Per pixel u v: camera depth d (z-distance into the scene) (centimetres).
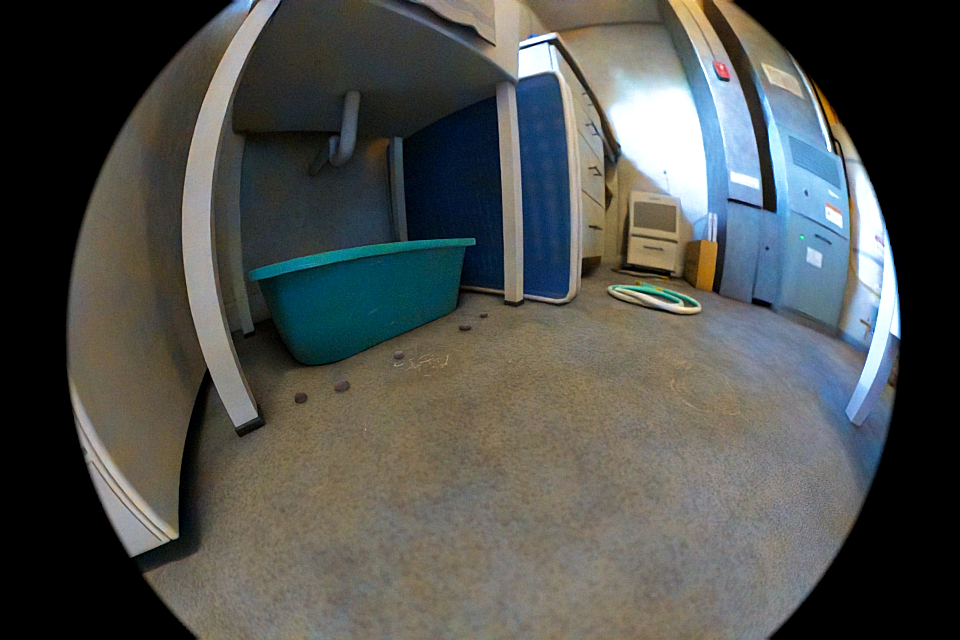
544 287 53.3
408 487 13.3
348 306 28.1
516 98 35.6
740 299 71.8
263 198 41.9
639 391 21.8
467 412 20.8
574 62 40.9
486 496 12.9
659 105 83.8
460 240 39.8
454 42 18.0
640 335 35.8
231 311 42.5
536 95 32.8
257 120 20.6
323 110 29.5
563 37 86.6
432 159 61.6
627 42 61.5
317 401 21.2
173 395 8.7
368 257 28.0
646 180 119.6
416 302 38.7
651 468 13.0
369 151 63.3
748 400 16.2
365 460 15.1
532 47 35.9
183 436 8.2
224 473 9.7
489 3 13.1
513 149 37.8
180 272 14.0
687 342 32.3
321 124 35.1
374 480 13.5
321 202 57.7
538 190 44.3
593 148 68.9
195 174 5.9
